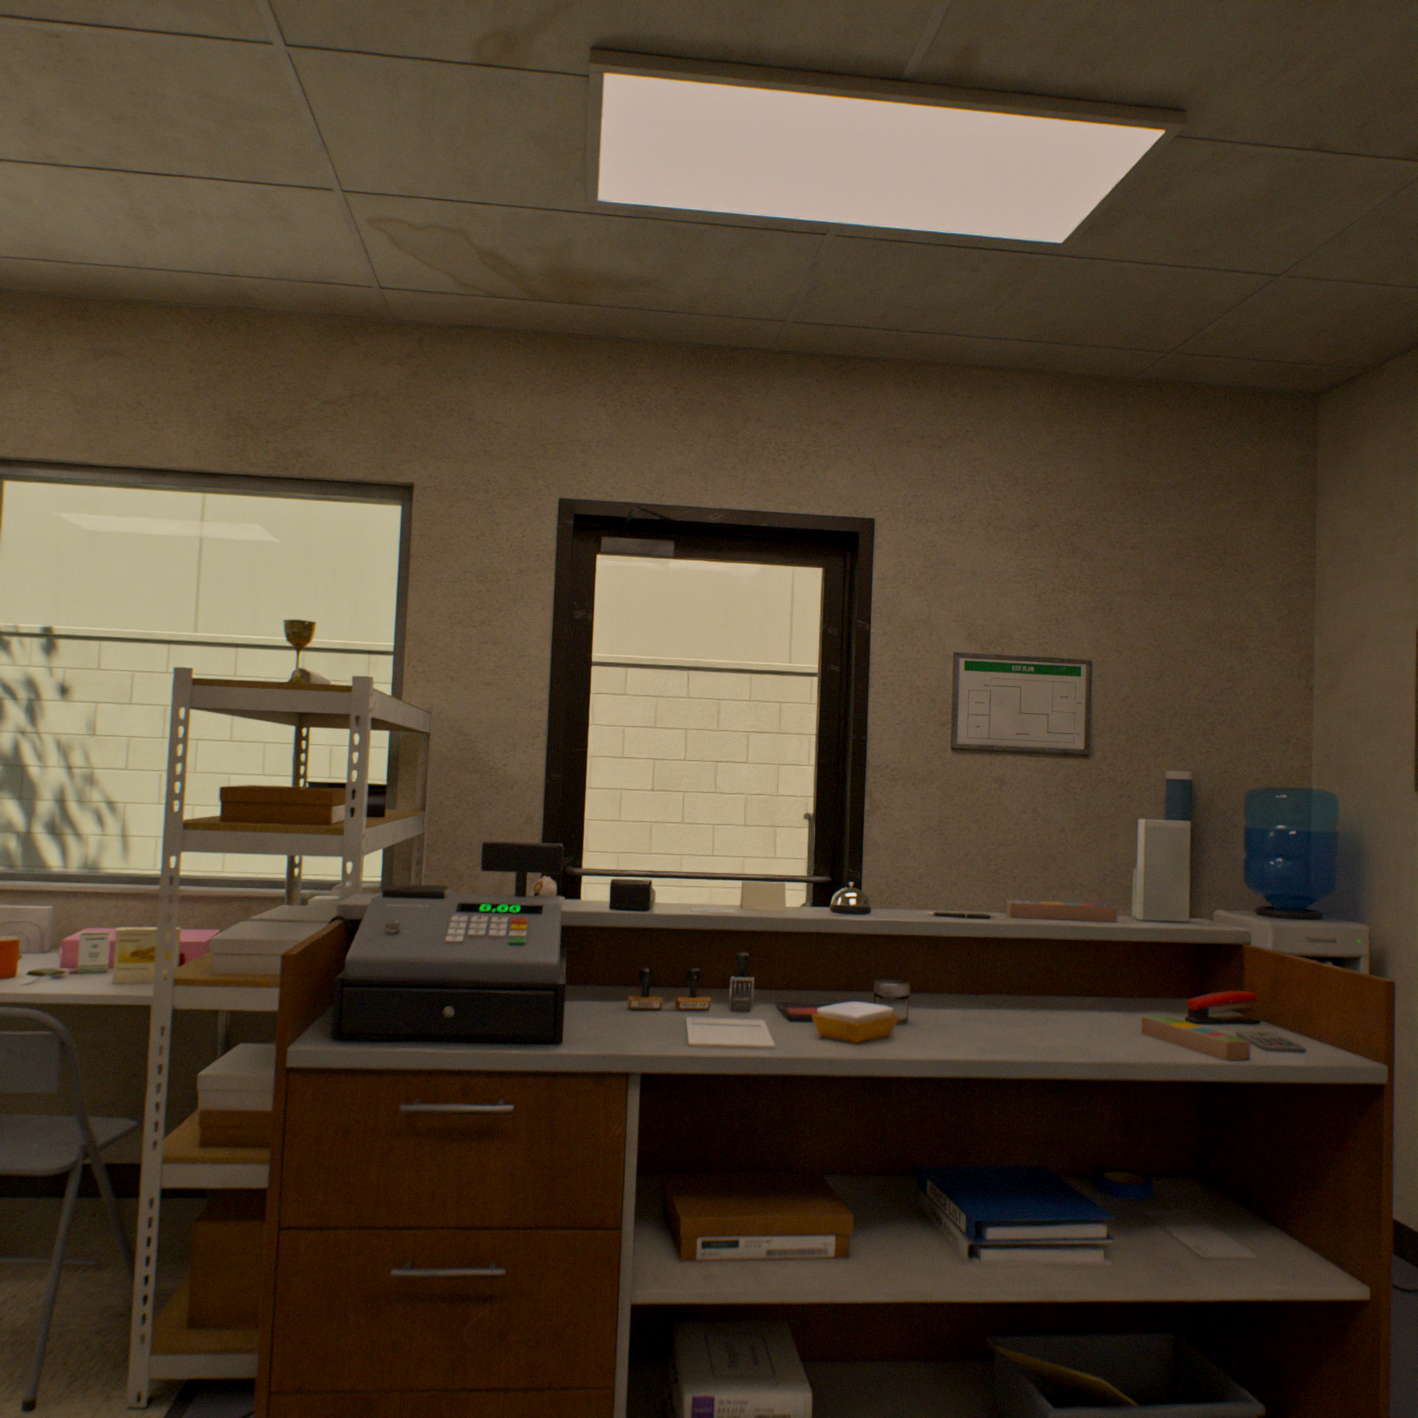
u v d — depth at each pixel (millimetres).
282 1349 1879
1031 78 2429
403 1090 1916
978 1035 2202
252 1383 2627
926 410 4086
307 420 3861
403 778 3843
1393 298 3411
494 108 2621
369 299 3724
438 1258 1911
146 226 3277
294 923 2920
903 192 2854
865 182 2814
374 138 2767
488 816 3867
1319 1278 2138
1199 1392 2374
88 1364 2680
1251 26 2237
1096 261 3243
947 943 2643
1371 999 2137
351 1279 1895
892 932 2469
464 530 3900
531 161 2842
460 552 3895
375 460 3879
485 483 3914
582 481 3948
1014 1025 2310
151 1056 2539
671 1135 2560
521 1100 1936
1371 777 3867
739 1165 2572
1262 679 4173
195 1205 3657
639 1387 2434
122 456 3794
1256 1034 2265
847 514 4040
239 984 2568
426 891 2217
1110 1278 2100
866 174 2777
